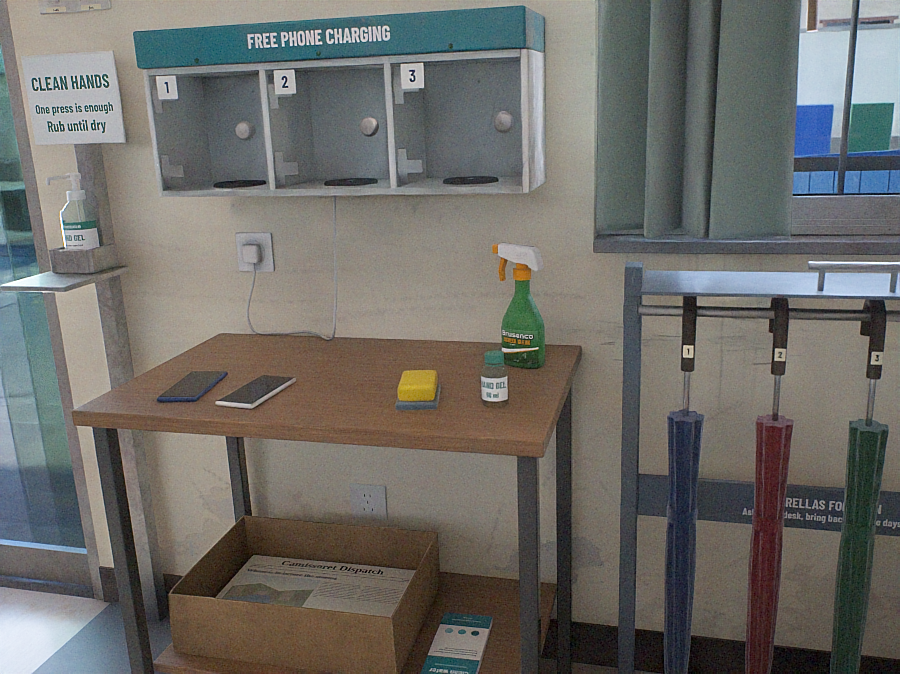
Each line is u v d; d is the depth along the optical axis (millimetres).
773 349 1356
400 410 1375
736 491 1551
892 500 1485
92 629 2076
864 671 1738
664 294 1330
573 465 1786
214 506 2051
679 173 1515
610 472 1769
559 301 1699
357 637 1527
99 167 1821
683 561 1475
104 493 1496
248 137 1518
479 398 1416
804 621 1749
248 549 1918
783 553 1722
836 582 1440
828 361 1599
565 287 1688
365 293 1801
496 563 1896
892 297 1247
